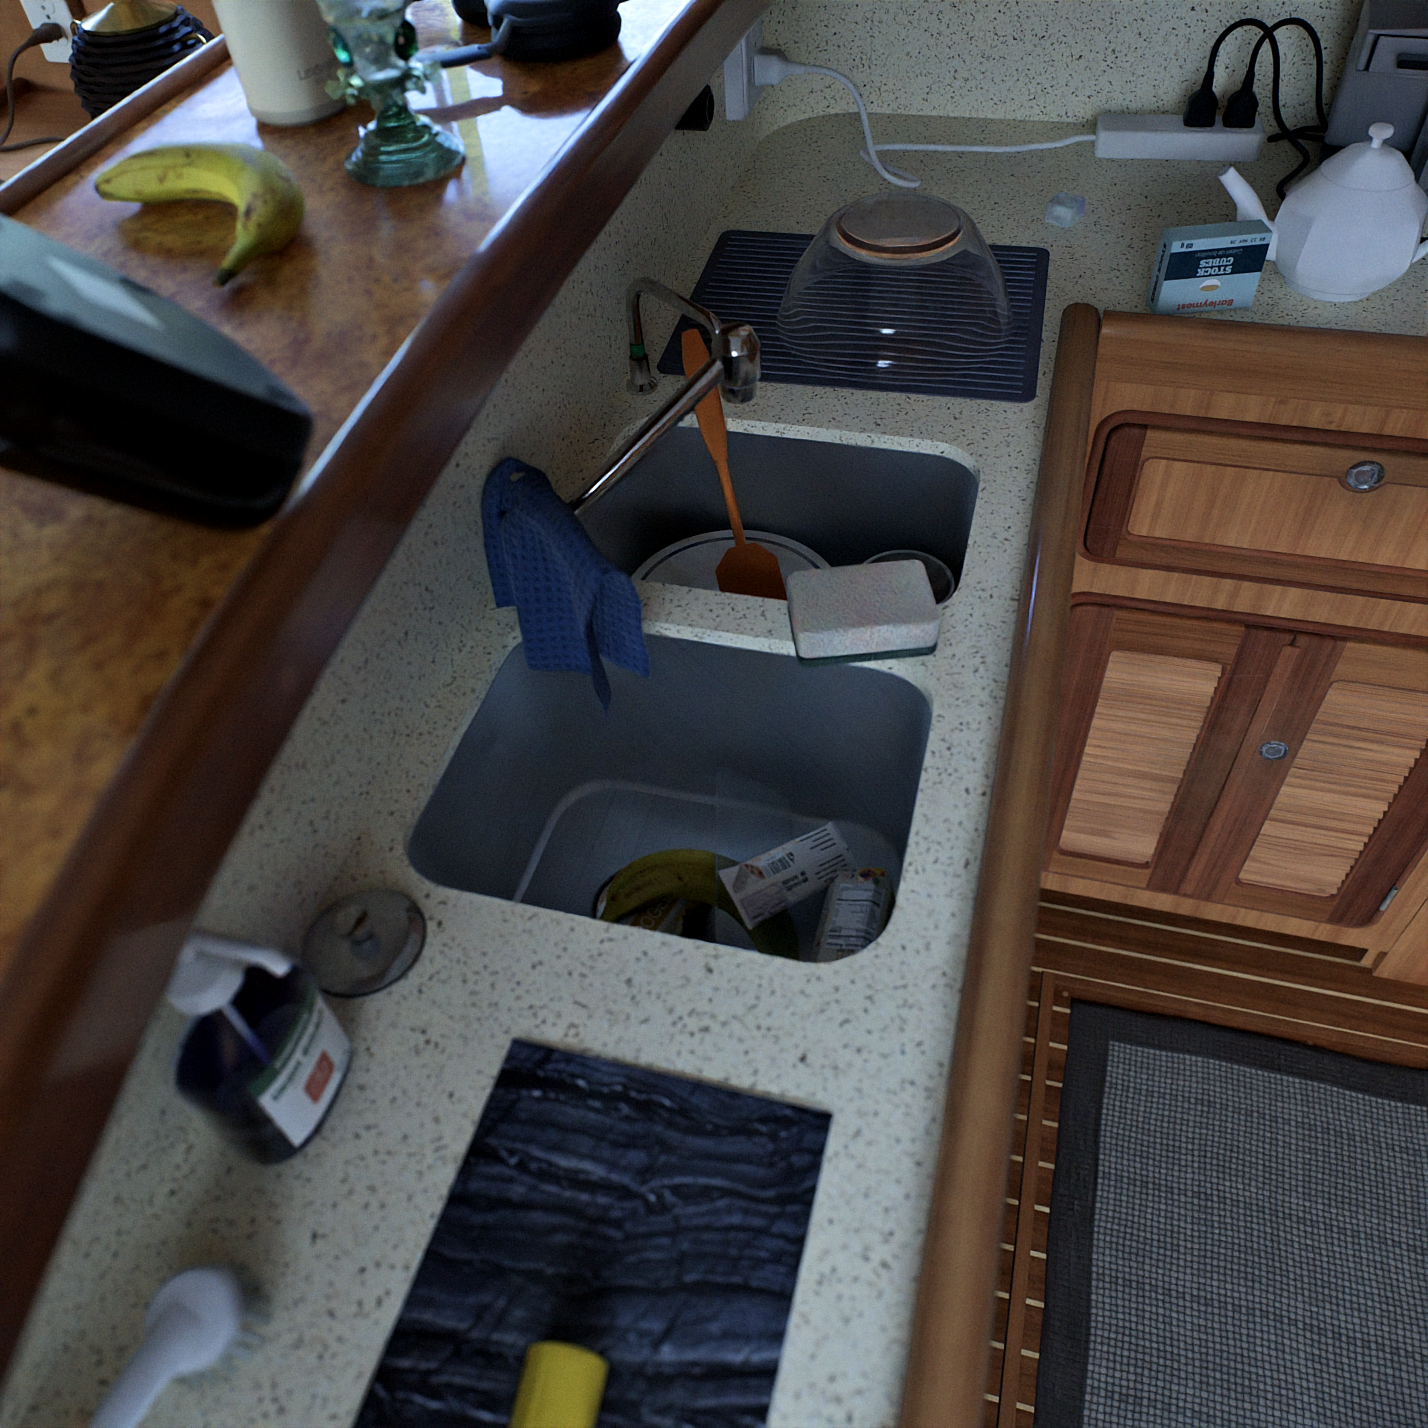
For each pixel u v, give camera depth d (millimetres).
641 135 740
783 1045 605
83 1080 328
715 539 1051
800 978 630
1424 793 1316
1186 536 1156
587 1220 549
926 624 763
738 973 634
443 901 676
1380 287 1034
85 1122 329
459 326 551
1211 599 1212
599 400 987
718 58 863
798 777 901
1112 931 1667
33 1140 307
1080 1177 1436
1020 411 968
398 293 585
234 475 416
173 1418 505
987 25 1292
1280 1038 1547
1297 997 1584
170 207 667
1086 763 1438
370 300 582
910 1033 605
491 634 823
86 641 425
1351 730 1288
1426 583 1119
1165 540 1163
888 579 792
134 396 380
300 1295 536
